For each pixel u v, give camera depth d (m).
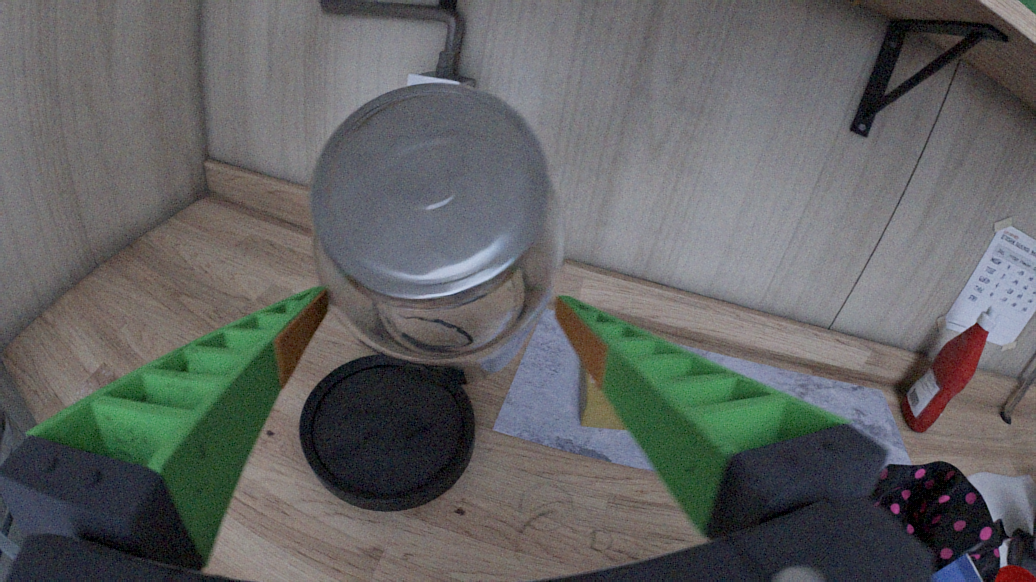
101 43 0.244
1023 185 0.459
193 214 0.524
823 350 0.615
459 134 0.135
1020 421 0.631
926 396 0.543
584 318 0.145
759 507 0.061
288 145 0.544
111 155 0.333
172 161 0.474
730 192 0.527
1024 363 0.619
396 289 0.113
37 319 0.211
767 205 0.530
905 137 0.460
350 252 0.111
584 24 0.441
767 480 0.064
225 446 0.054
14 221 0.161
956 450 0.534
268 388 0.079
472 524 0.324
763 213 0.537
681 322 0.612
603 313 0.155
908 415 0.568
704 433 0.078
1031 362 0.616
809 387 0.593
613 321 0.148
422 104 0.134
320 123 0.523
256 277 0.473
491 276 0.124
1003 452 0.545
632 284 0.588
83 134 0.265
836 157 0.487
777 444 0.075
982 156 0.452
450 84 0.139
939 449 0.531
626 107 0.487
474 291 0.125
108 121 0.309
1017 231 0.493
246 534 0.228
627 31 0.441
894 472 0.358
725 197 0.532
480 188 0.131
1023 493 0.463
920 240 0.527
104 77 0.274
